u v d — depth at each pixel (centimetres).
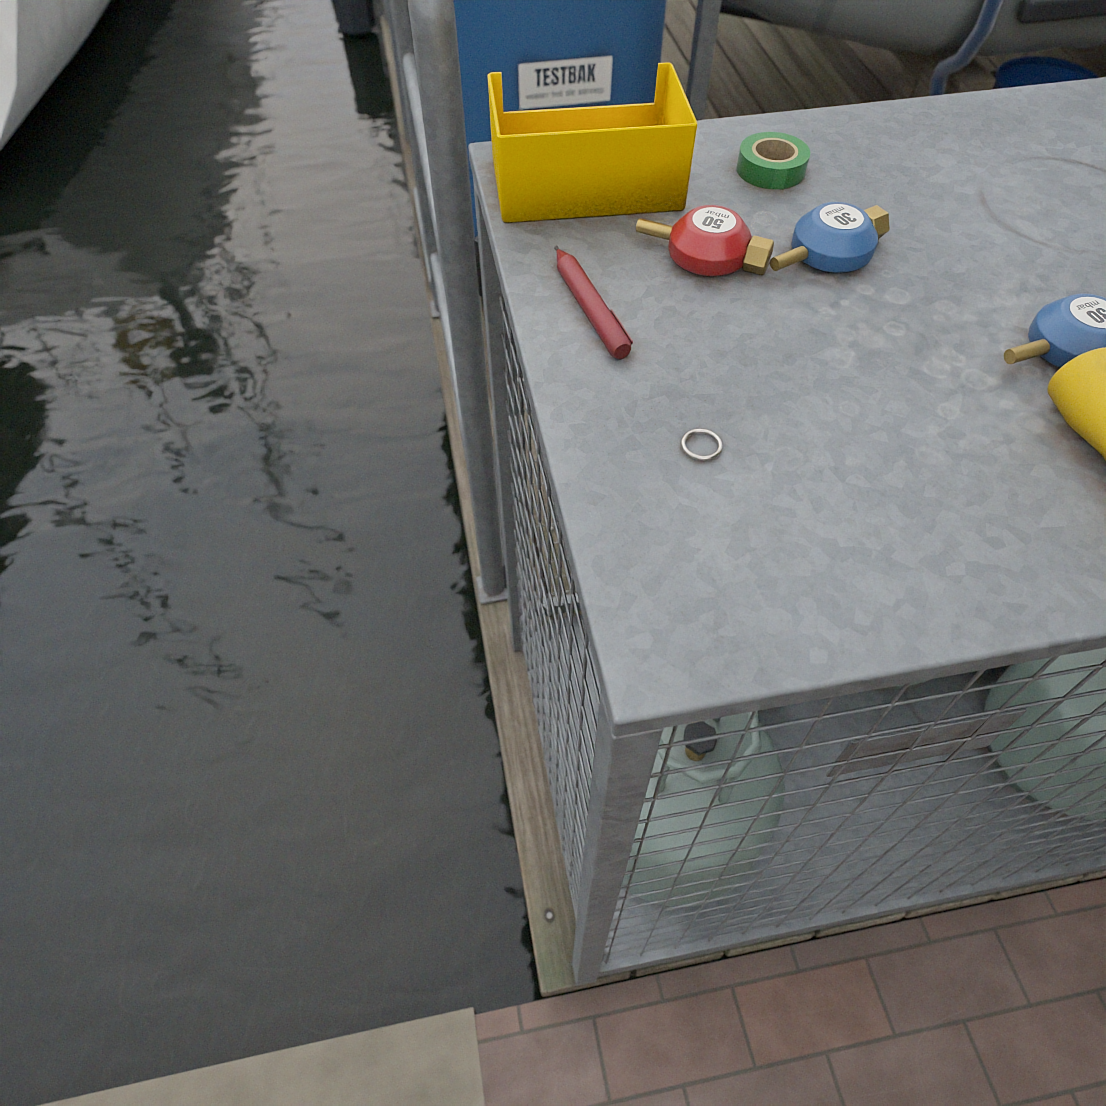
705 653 46.7
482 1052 117.9
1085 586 49.4
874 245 65.6
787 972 124.0
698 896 110.0
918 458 55.3
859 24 190.9
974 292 65.5
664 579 49.6
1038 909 129.3
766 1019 120.4
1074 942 126.6
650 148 66.9
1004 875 120.1
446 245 94.5
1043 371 60.2
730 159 76.7
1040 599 48.8
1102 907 129.6
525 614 122.1
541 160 66.6
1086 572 50.0
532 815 131.5
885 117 81.1
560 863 127.2
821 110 81.9
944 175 75.2
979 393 58.9
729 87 269.2
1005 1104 114.7
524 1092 115.2
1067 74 224.1
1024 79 228.4
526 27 169.1
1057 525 52.0
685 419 57.3
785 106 262.0
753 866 123.1
